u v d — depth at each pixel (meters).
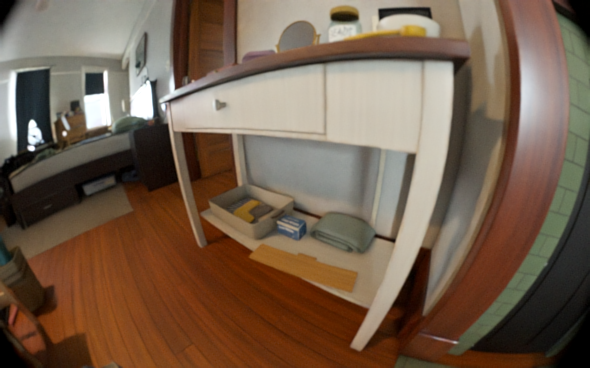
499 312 0.203
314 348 0.447
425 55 0.163
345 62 0.243
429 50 0.150
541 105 0.100
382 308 0.324
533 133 0.123
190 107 0.545
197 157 1.800
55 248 0.610
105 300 0.471
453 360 0.273
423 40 0.149
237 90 0.390
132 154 1.667
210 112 0.479
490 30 0.156
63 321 0.249
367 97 0.242
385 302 0.316
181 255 0.841
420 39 0.151
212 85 0.438
